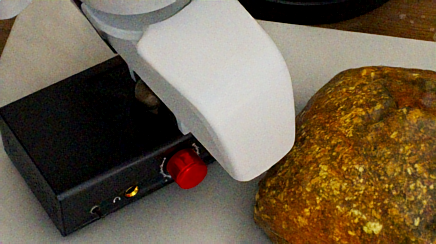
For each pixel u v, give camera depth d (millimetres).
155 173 669
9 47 767
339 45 773
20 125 666
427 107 634
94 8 550
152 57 551
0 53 800
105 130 665
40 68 755
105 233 670
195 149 677
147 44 555
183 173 659
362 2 817
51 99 680
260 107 549
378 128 615
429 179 596
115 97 682
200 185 694
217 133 544
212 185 694
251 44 549
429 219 593
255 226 674
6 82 746
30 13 788
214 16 560
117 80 693
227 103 540
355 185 606
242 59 545
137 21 573
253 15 823
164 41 555
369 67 674
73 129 665
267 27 783
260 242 667
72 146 657
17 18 785
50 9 791
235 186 694
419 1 841
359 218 603
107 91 685
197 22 559
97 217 666
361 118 623
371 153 608
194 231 671
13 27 780
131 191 672
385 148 607
